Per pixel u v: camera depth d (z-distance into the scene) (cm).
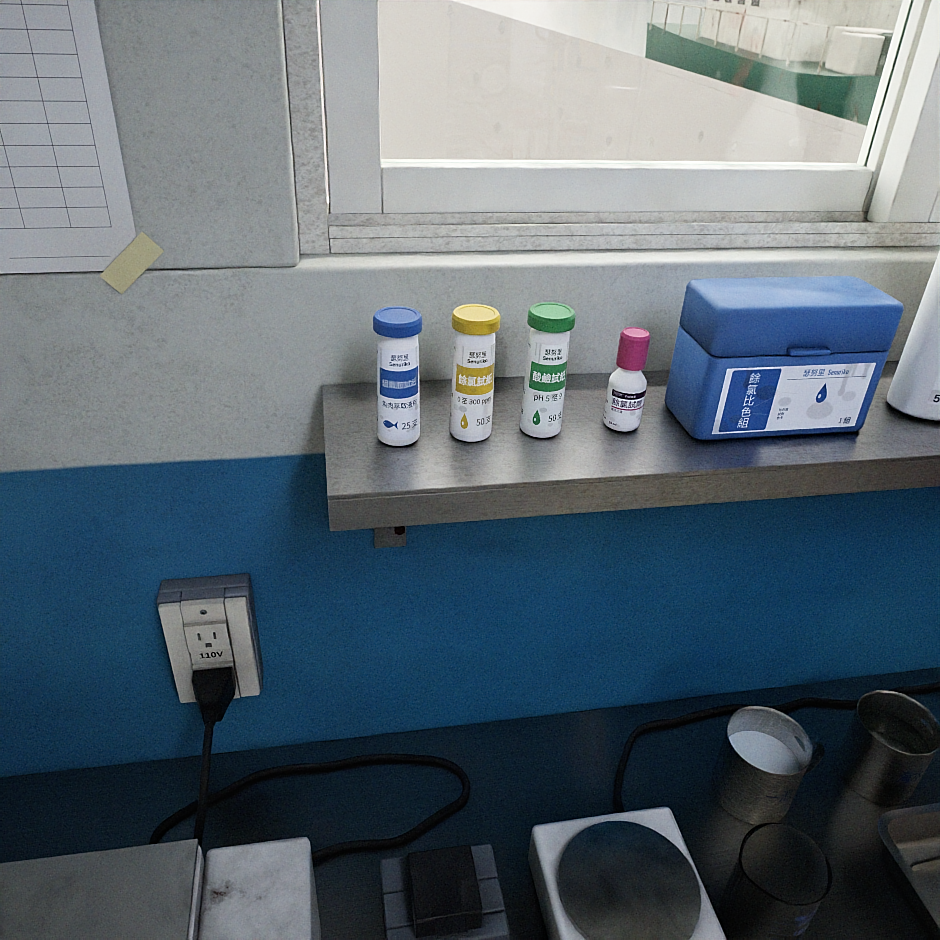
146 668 73.3
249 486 64.6
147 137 49.5
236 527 66.6
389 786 78.0
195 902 52.9
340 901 68.3
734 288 53.5
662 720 85.4
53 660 70.8
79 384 57.4
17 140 48.1
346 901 68.3
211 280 55.1
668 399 58.9
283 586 70.9
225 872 55.9
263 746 81.8
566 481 50.8
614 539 74.8
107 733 76.9
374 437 54.2
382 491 48.8
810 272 63.0
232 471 63.6
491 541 72.3
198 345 57.4
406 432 52.7
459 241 59.7
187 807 74.4
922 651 93.1
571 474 51.3
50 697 73.1
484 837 73.9
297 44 50.8
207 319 56.5
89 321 55.1
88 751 77.8
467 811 76.1
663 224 61.9
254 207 53.0
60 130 48.3
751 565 80.0
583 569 76.2
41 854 70.6
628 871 65.1
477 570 73.9
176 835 72.7
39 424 58.5
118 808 74.7
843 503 77.6
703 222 65.8
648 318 62.7
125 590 68.1
